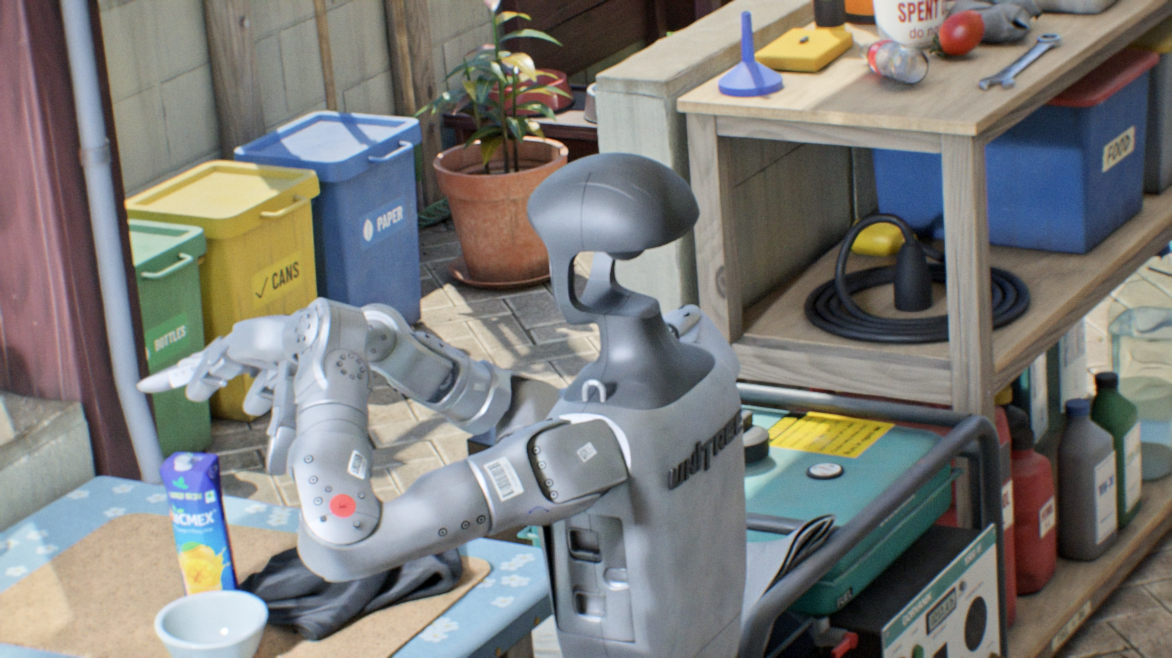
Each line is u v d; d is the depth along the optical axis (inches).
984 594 154.82
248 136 243.57
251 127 243.78
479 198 247.32
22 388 128.06
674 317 108.73
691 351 104.06
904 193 184.78
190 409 219.87
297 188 226.31
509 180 246.38
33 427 123.98
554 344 237.69
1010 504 174.00
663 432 101.16
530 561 115.06
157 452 128.61
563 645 104.99
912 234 172.69
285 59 251.49
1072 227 179.72
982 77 165.80
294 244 228.07
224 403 227.20
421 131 265.43
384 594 112.22
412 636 109.39
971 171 159.42
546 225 101.08
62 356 126.25
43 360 126.89
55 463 125.15
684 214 100.80
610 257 104.61
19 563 118.73
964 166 159.51
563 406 102.11
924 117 159.46
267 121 250.25
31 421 124.58
